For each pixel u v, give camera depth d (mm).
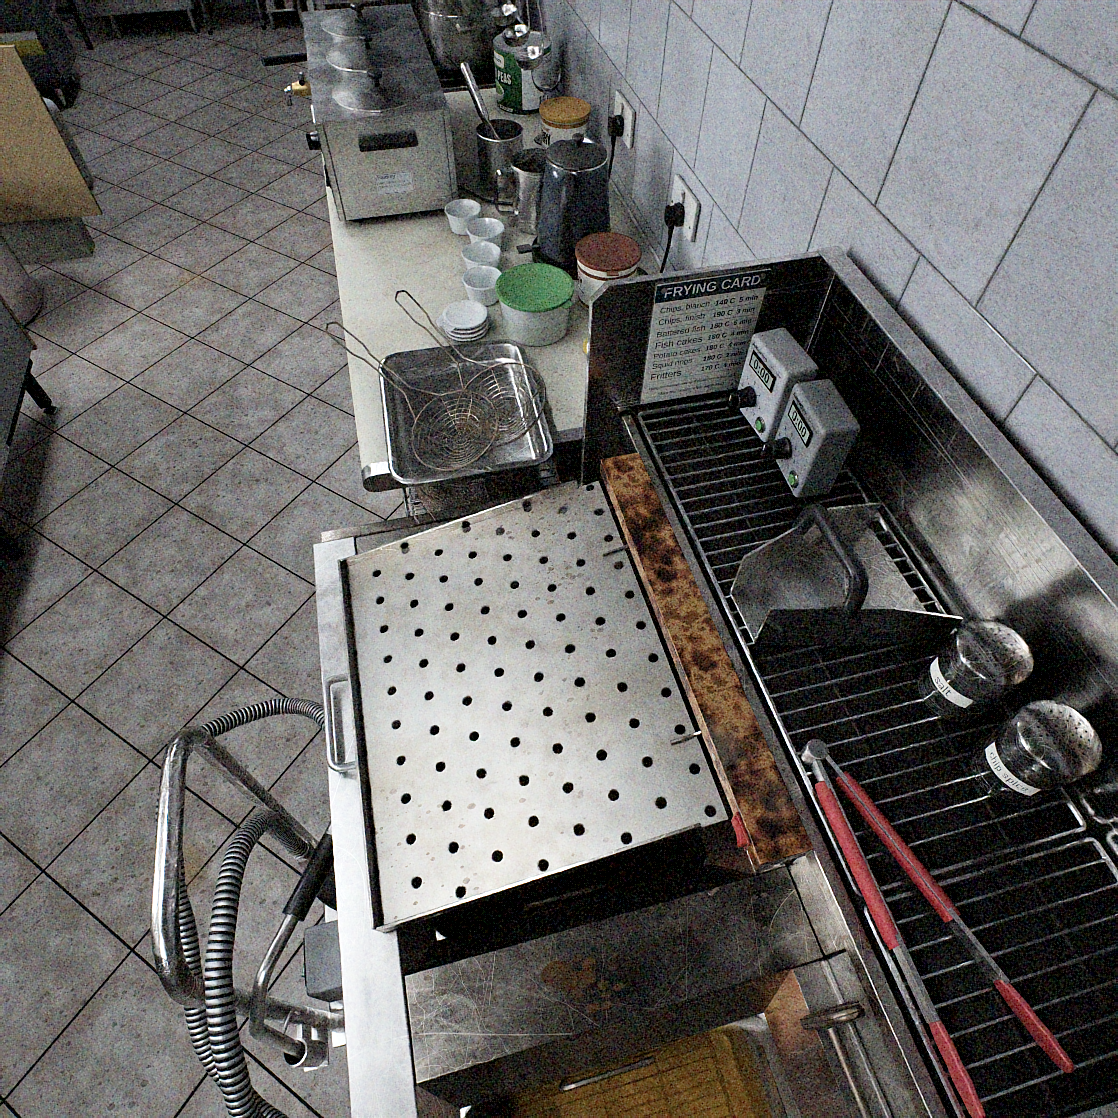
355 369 1324
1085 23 562
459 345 1304
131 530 2213
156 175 3500
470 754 847
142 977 1514
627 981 747
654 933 774
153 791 1743
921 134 750
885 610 734
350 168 1502
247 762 1788
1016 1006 586
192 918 963
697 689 766
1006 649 682
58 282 2971
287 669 1940
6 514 2245
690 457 1001
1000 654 679
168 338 2764
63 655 1958
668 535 888
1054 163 611
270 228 3231
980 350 729
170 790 846
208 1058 931
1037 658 712
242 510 2265
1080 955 623
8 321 2245
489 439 1215
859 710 780
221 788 1749
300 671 1937
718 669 780
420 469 1172
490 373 1317
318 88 1510
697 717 765
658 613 833
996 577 744
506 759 835
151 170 3528
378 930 747
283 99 4014
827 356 964
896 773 712
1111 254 578
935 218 754
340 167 1495
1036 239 642
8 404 2153
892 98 780
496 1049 712
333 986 1132
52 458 2387
